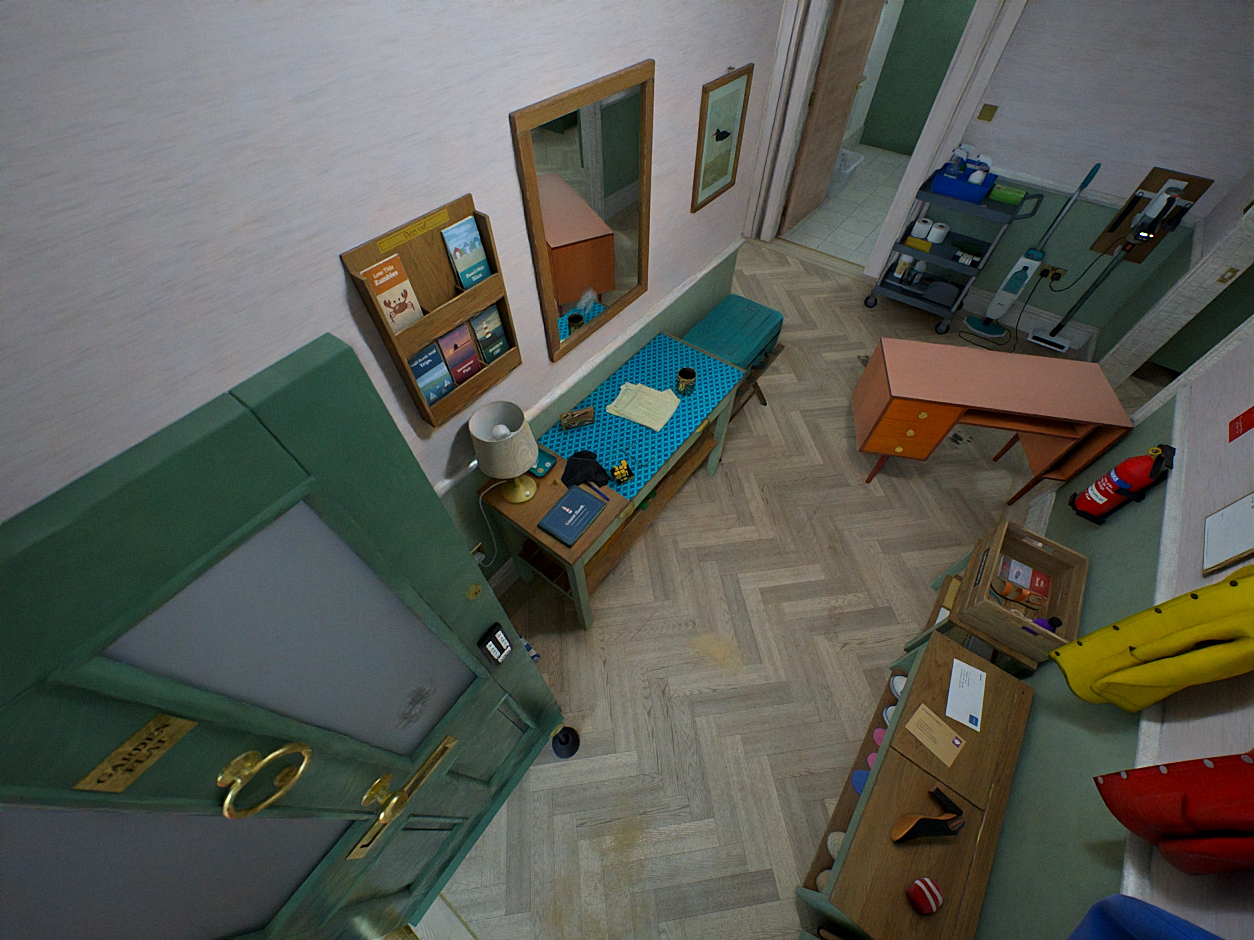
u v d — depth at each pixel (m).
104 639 0.443
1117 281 3.216
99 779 0.505
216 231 0.860
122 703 0.490
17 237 0.684
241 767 0.658
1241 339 1.804
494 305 1.449
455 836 1.660
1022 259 3.328
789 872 1.790
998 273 3.597
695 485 2.848
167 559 0.462
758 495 2.804
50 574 0.391
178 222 0.814
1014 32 2.796
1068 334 3.557
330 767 0.852
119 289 0.796
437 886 1.750
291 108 0.860
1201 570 1.377
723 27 1.696
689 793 1.939
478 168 1.210
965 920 1.374
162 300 0.847
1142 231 2.767
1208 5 2.354
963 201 3.174
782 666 2.233
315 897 1.033
